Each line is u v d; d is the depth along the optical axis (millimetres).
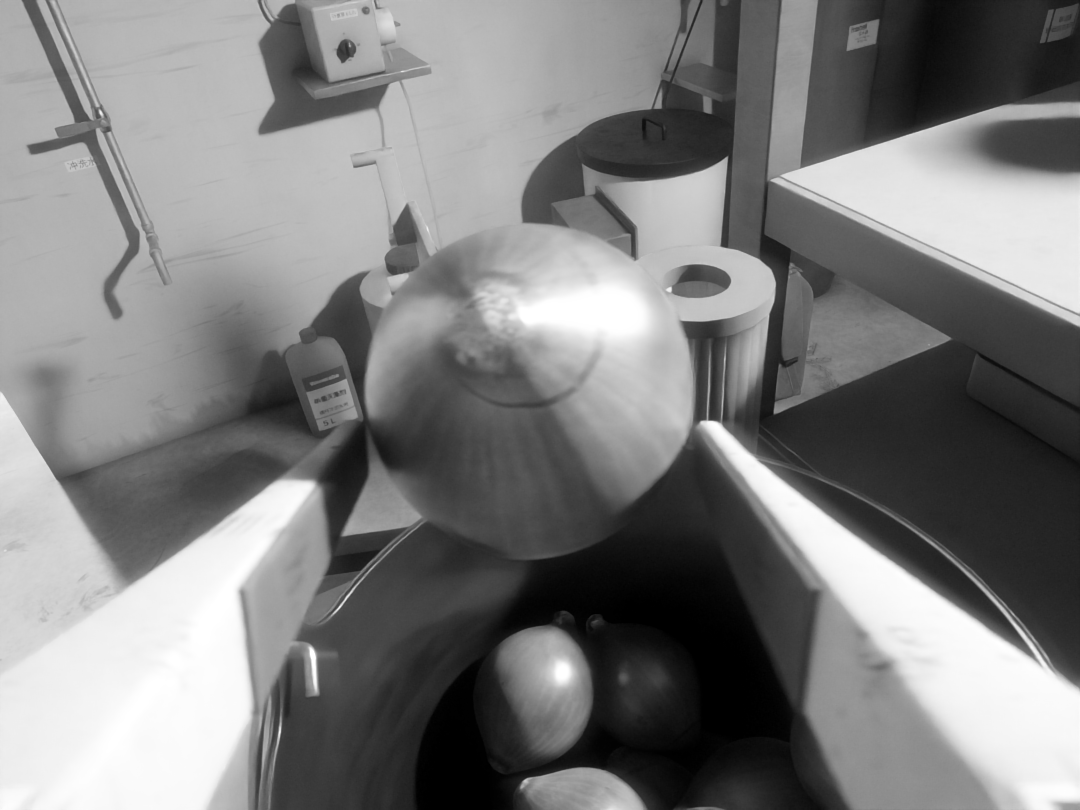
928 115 2643
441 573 456
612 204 1189
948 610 92
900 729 77
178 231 2021
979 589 370
